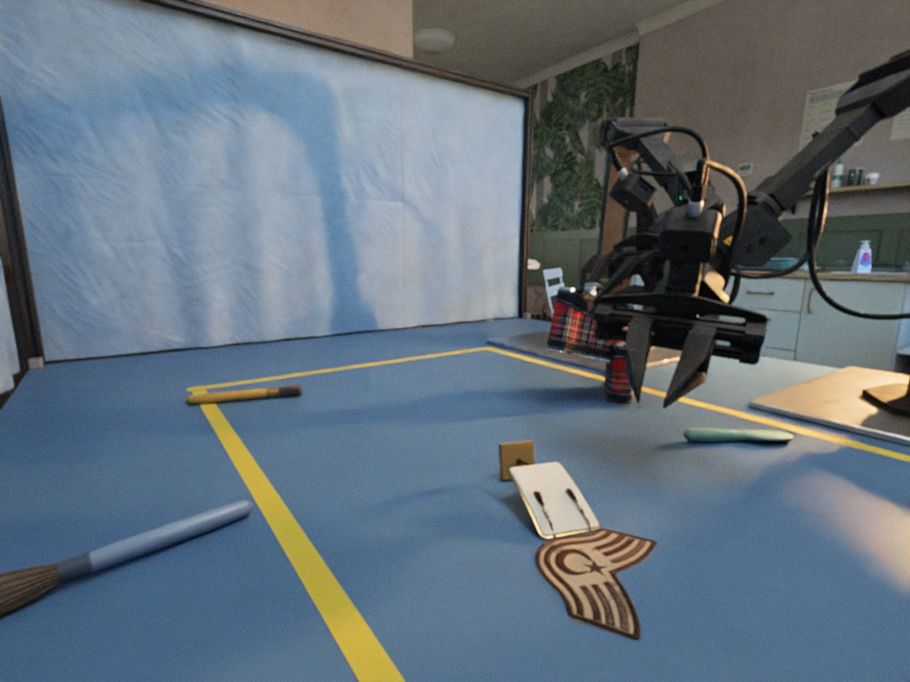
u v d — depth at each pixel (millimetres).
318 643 255
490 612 277
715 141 3421
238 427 565
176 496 407
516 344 1032
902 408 589
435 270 1333
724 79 3335
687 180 638
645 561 323
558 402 663
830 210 2927
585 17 3651
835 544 345
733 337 442
